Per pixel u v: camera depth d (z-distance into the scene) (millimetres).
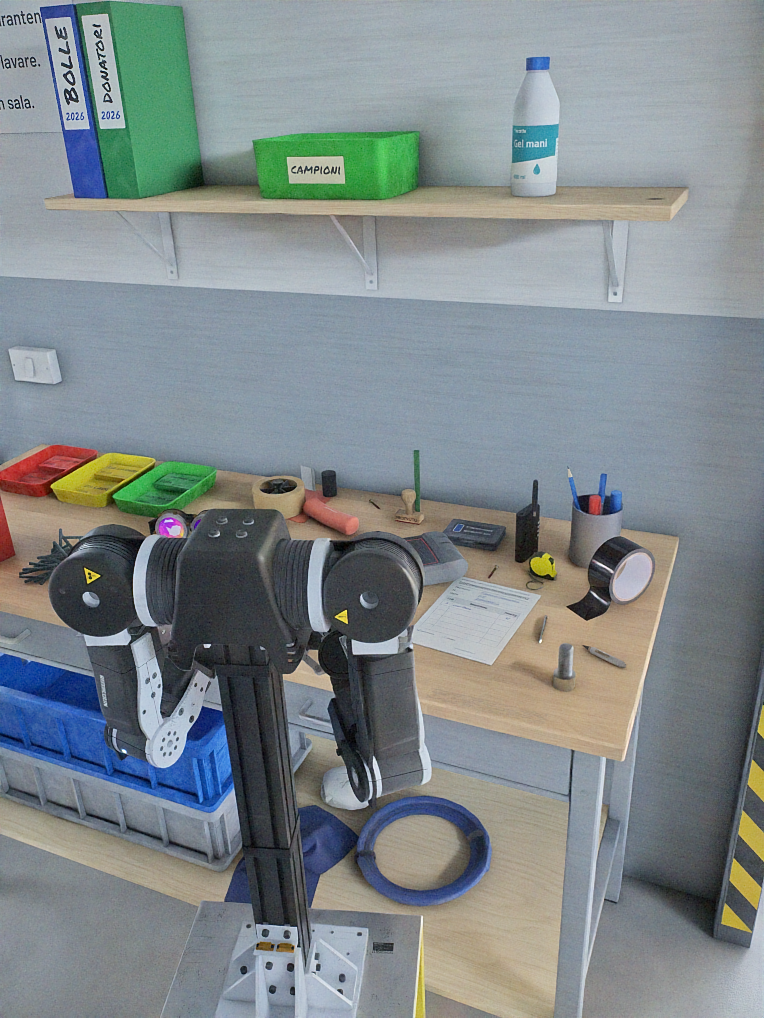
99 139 1504
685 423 1524
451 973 1543
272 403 1851
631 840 1967
